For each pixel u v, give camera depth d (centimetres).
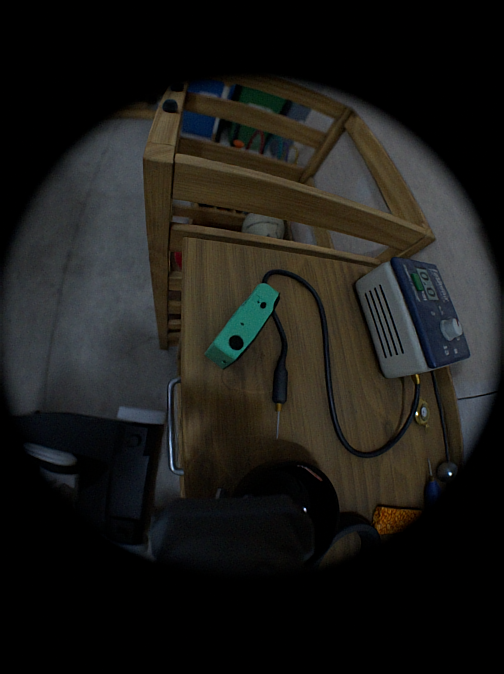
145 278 122.5
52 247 109.7
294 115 165.9
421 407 37.0
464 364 38.8
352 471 30.3
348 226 39.7
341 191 72.6
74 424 76.4
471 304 37.7
